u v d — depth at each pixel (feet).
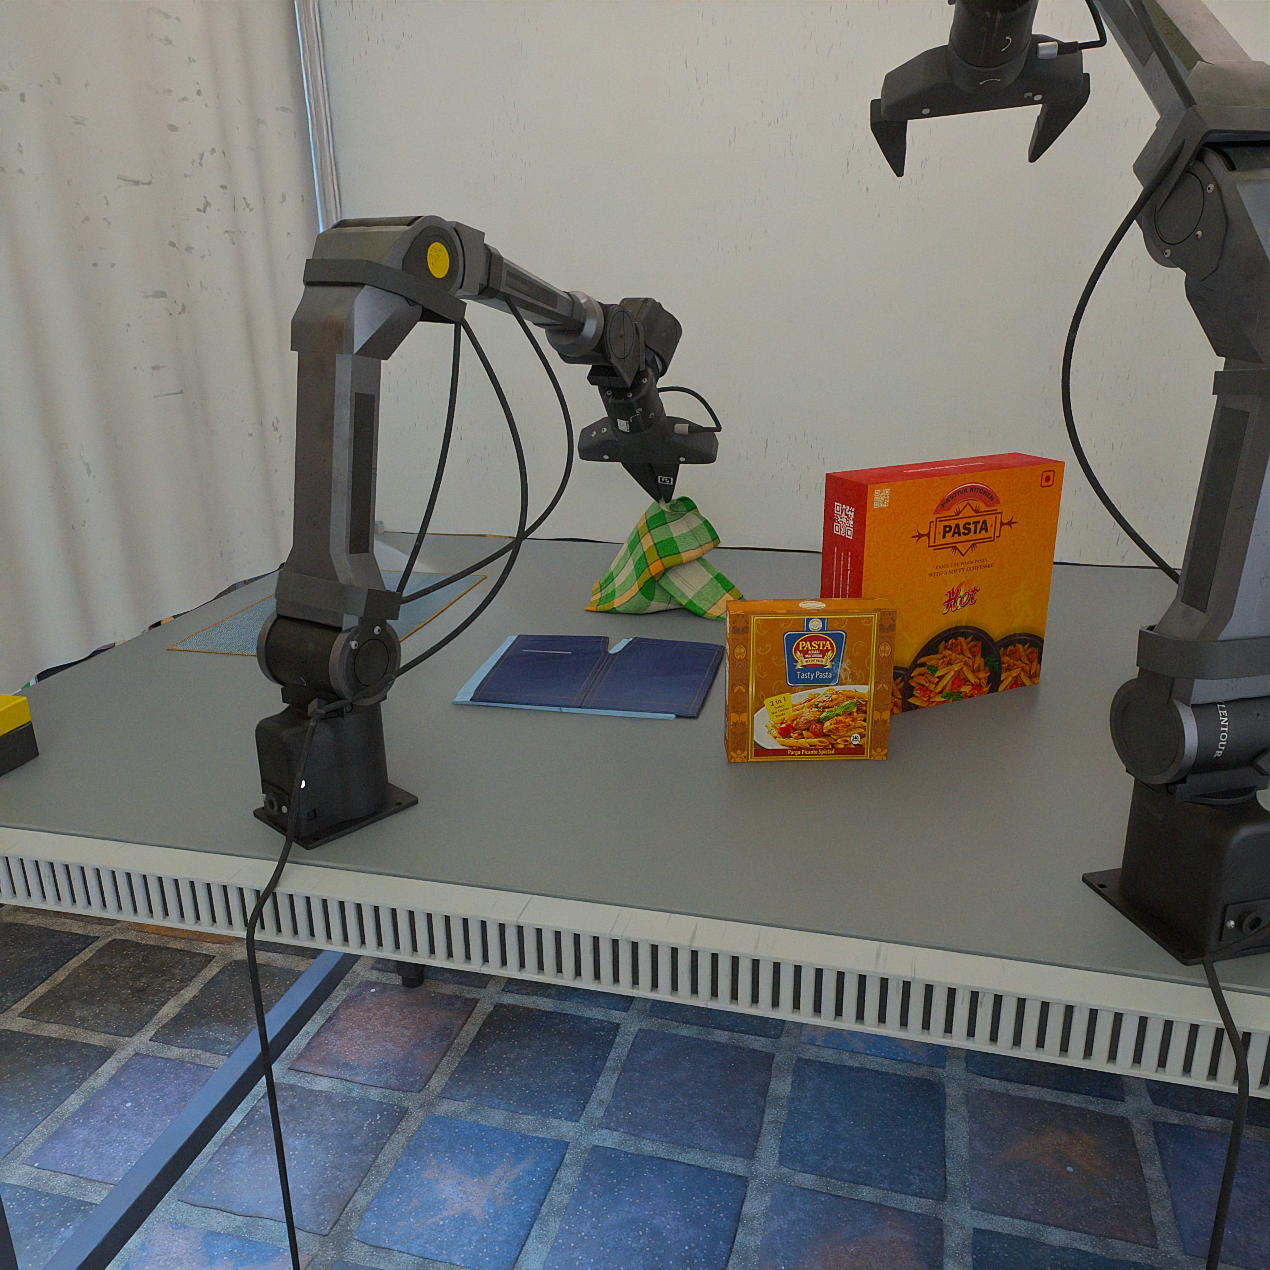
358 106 4.858
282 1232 4.686
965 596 3.155
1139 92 4.125
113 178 3.746
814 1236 4.610
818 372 4.739
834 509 3.048
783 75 4.400
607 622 4.037
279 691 3.423
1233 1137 1.834
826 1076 5.497
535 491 5.230
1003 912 2.207
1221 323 1.833
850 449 4.788
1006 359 4.504
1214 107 1.803
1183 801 2.057
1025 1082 5.448
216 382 4.395
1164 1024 1.947
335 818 2.568
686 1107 5.309
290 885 2.362
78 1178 4.992
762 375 4.807
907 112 2.859
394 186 4.922
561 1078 5.509
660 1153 5.050
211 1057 5.720
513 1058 5.652
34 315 3.482
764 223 4.599
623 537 5.184
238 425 4.520
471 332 2.538
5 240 3.336
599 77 4.568
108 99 3.701
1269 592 1.929
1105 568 4.633
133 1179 4.056
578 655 3.621
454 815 2.629
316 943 2.380
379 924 2.333
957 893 2.275
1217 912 2.020
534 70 4.624
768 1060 5.611
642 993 2.200
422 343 5.133
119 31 3.728
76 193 3.604
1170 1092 5.380
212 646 3.828
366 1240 4.628
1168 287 4.293
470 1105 5.355
